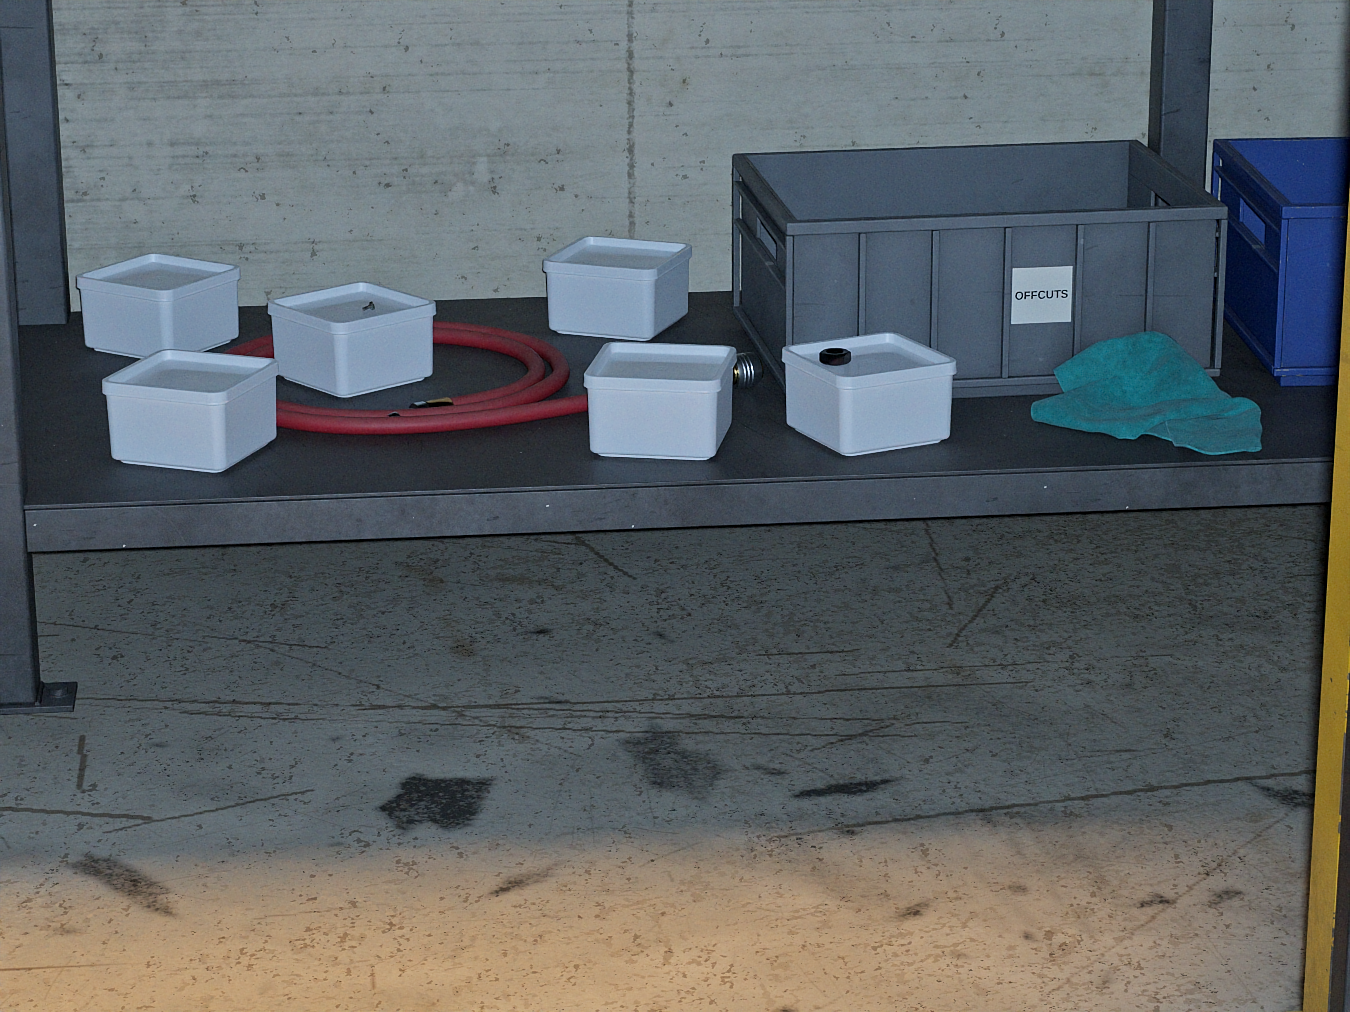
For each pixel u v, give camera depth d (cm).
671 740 276.7
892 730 278.5
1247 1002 230.6
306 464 288.6
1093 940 240.1
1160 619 303.7
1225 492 288.8
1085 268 304.6
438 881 250.4
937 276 302.0
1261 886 248.7
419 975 235.3
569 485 282.7
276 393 309.6
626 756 273.5
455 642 299.1
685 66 341.4
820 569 317.4
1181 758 272.4
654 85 341.6
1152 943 239.6
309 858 254.5
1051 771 269.9
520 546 324.3
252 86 337.4
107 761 273.1
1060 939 240.3
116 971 236.2
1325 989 188.4
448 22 337.5
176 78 336.3
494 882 250.1
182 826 260.4
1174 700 284.6
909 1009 229.9
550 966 236.6
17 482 277.4
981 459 288.9
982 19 343.1
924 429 291.9
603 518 283.6
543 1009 230.2
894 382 288.7
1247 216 333.6
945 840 257.0
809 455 290.3
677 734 278.0
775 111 343.7
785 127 344.3
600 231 345.6
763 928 242.3
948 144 346.7
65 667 293.6
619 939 240.7
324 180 341.0
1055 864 252.7
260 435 291.4
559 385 308.6
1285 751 273.7
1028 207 331.4
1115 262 304.8
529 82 340.2
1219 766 270.7
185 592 312.2
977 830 258.8
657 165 344.1
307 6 335.6
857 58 343.0
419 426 296.3
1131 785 267.1
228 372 292.0
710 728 279.2
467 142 341.4
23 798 265.8
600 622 303.8
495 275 345.8
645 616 305.2
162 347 318.6
